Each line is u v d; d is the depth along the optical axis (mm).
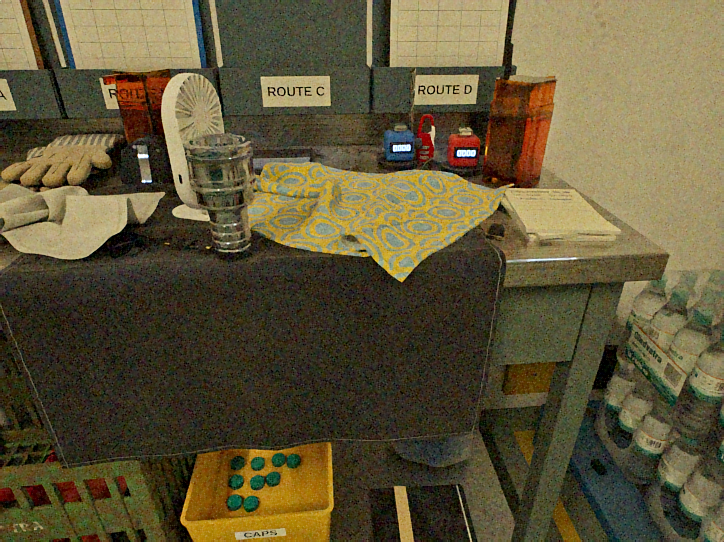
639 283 1187
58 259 506
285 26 835
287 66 867
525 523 813
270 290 494
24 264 496
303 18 832
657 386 951
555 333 603
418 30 844
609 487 1075
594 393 1362
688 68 941
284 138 919
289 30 839
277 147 920
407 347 538
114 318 492
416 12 831
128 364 521
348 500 1006
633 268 529
